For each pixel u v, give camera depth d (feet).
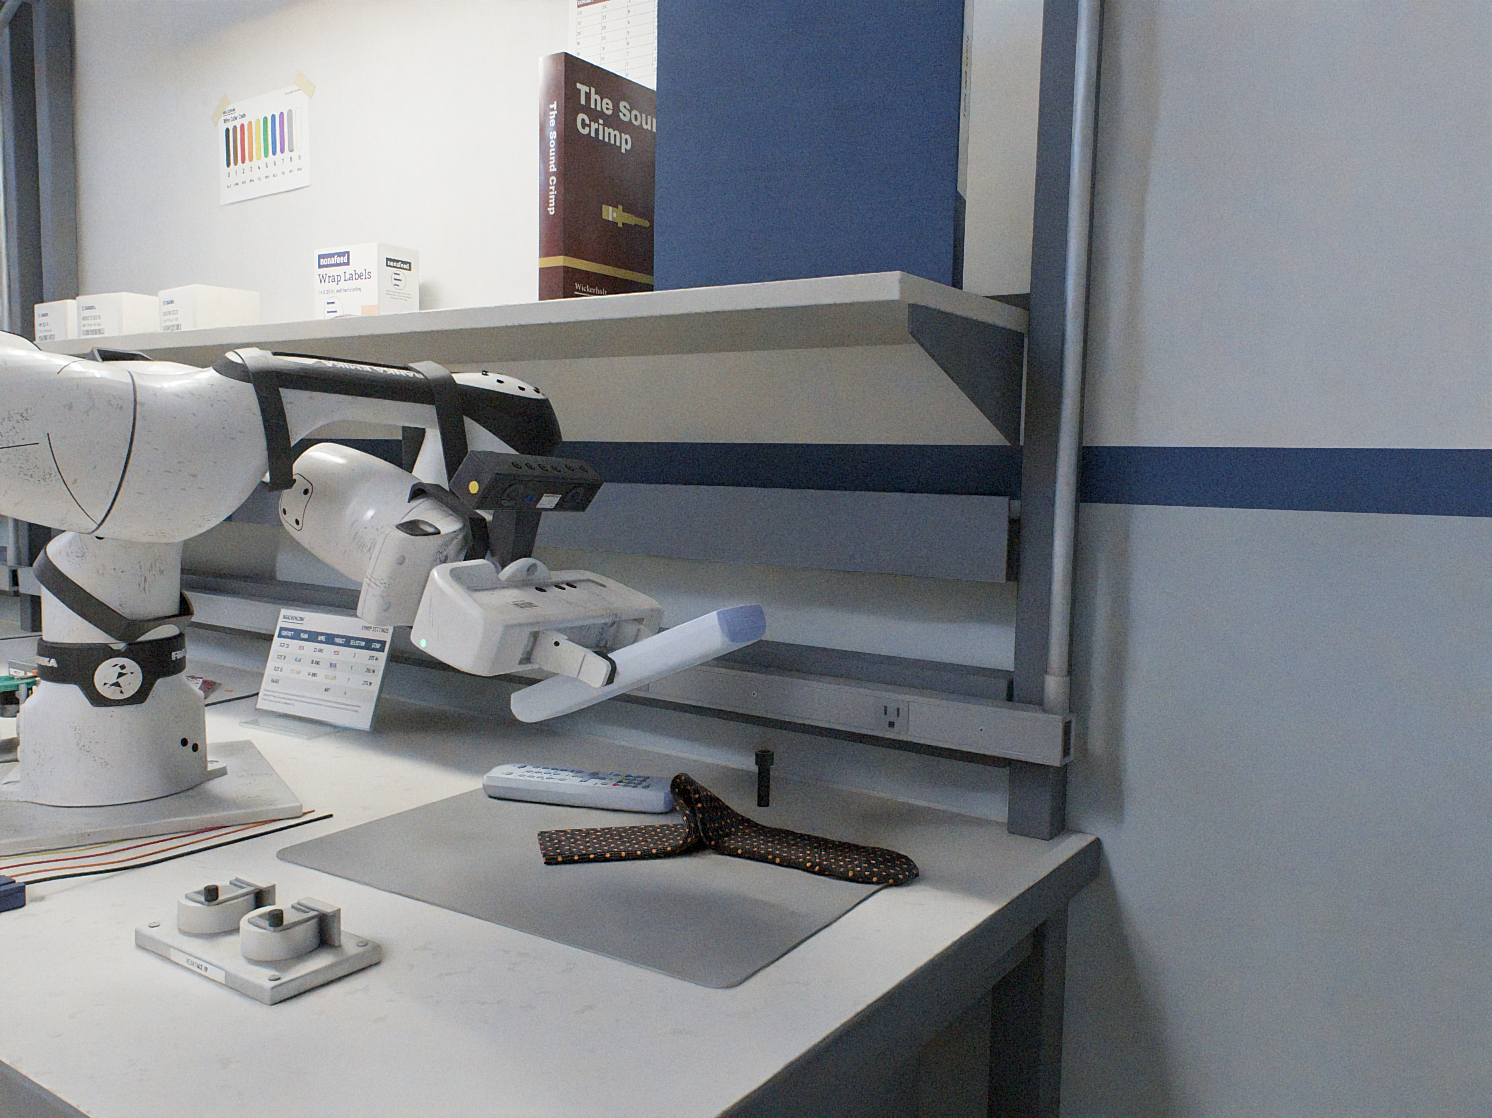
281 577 5.725
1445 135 2.888
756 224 3.372
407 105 5.006
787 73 3.306
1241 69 3.139
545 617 2.447
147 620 3.457
